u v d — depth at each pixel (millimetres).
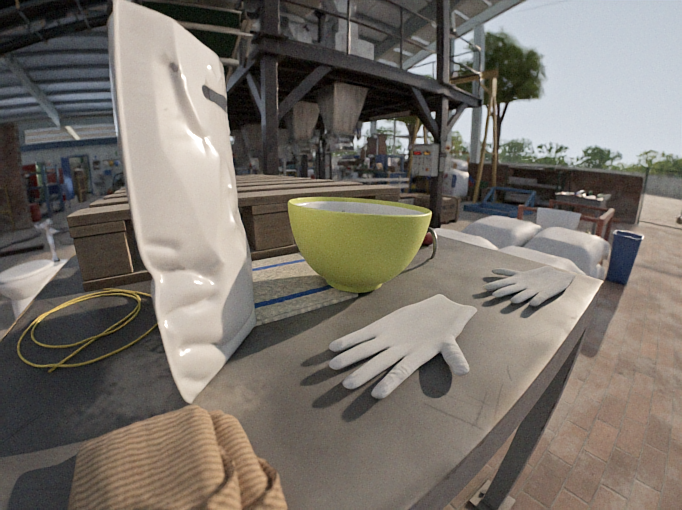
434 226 4526
